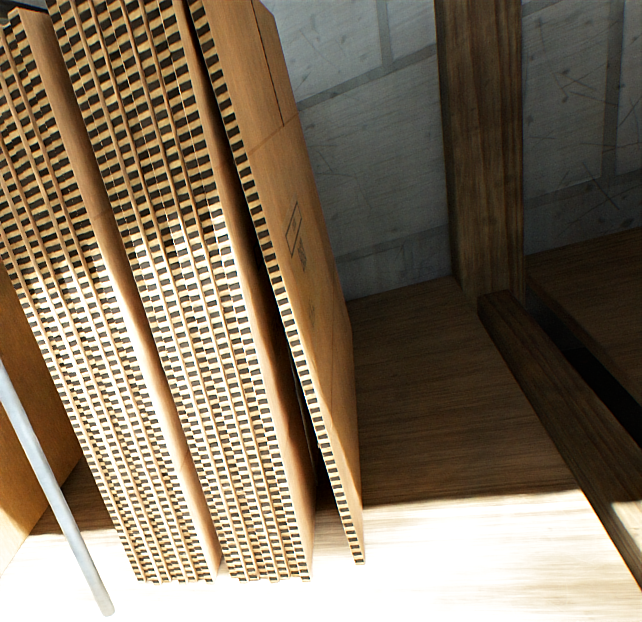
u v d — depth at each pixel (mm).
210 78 266
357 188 799
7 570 559
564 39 647
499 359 548
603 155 689
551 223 742
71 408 389
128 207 297
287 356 423
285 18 727
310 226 506
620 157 683
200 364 338
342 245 845
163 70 263
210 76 265
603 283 600
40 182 310
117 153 285
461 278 734
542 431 435
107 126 279
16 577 542
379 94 734
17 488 602
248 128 296
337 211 823
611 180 699
